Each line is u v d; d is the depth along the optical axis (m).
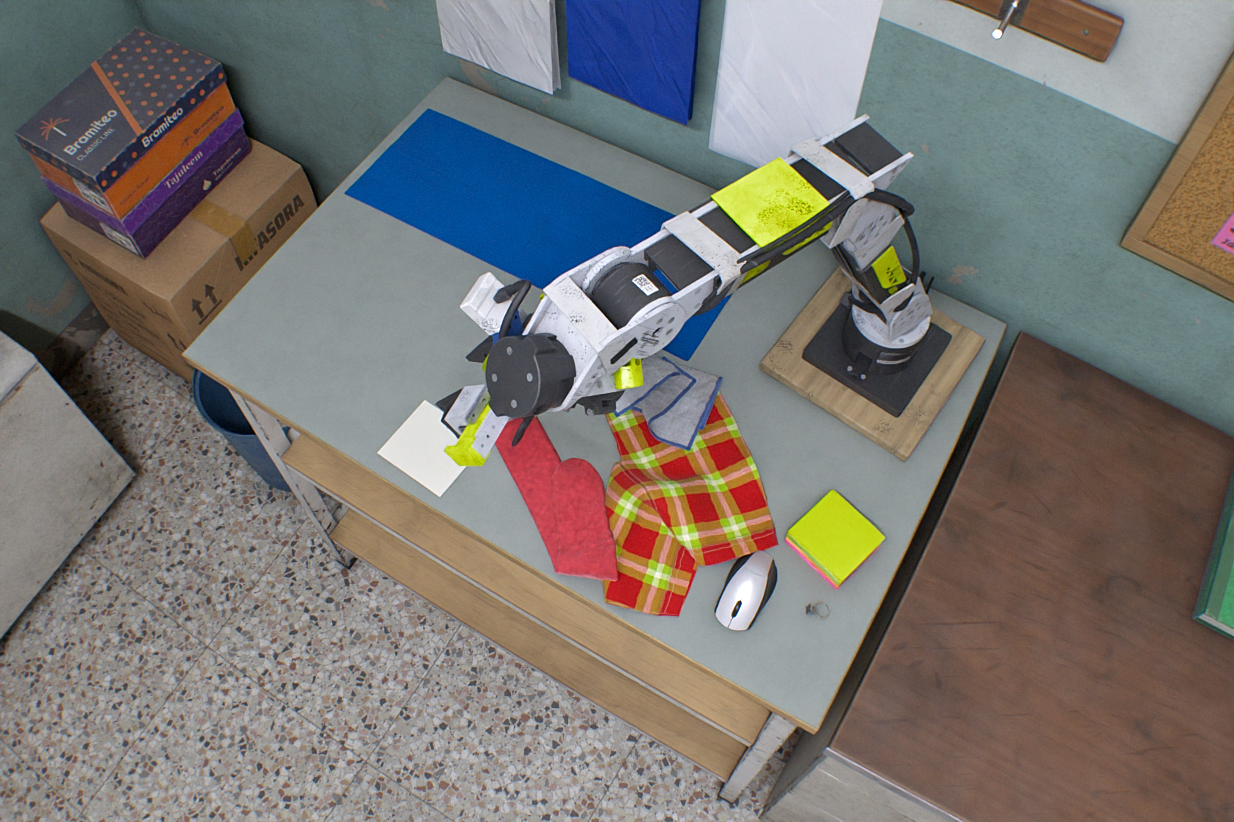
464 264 1.327
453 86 1.507
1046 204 1.085
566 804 1.701
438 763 1.741
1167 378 1.170
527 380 0.737
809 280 1.302
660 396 1.207
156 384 2.166
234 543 1.967
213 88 1.756
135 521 1.994
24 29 1.674
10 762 1.734
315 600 1.904
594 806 1.698
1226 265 0.978
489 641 1.721
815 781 1.215
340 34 1.592
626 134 1.408
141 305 1.886
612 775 1.725
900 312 1.069
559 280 0.751
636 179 1.398
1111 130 0.961
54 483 1.755
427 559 1.761
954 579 1.086
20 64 1.703
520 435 0.809
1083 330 1.197
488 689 1.810
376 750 1.754
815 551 1.078
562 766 1.736
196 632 1.871
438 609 1.752
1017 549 1.101
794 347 1.230
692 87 1.198
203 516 1.999
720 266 0.745
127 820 1.684
